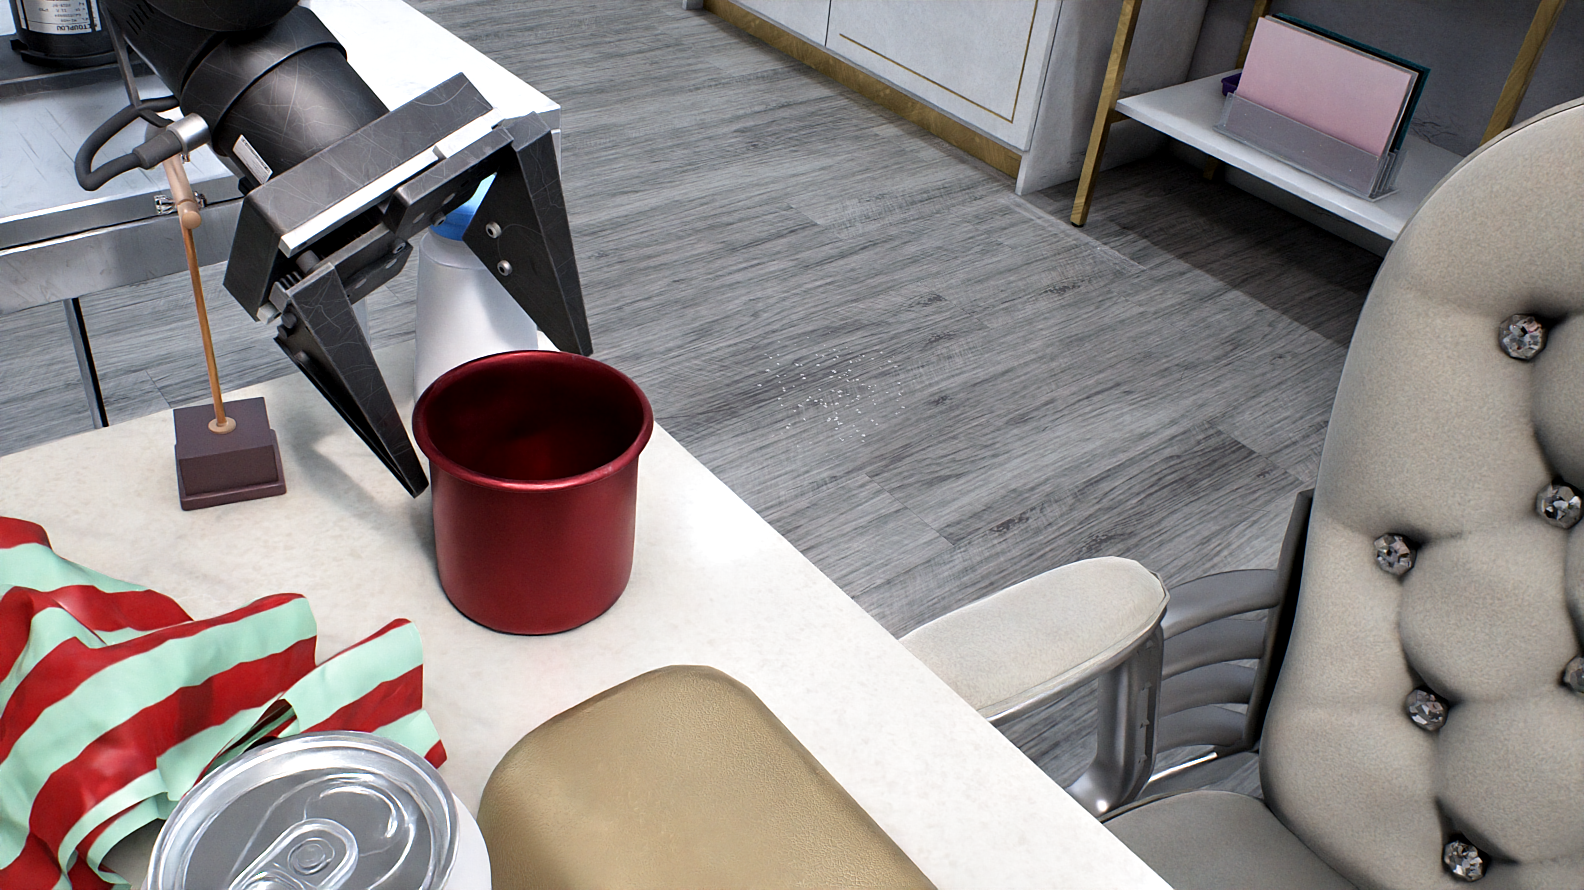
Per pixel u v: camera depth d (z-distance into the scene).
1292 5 2.697
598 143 2.755
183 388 1.921
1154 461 2.025
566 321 0.538
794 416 2.023
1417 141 2.528
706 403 2.027
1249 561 1.850
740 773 0.387
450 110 0.483
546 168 0.505
